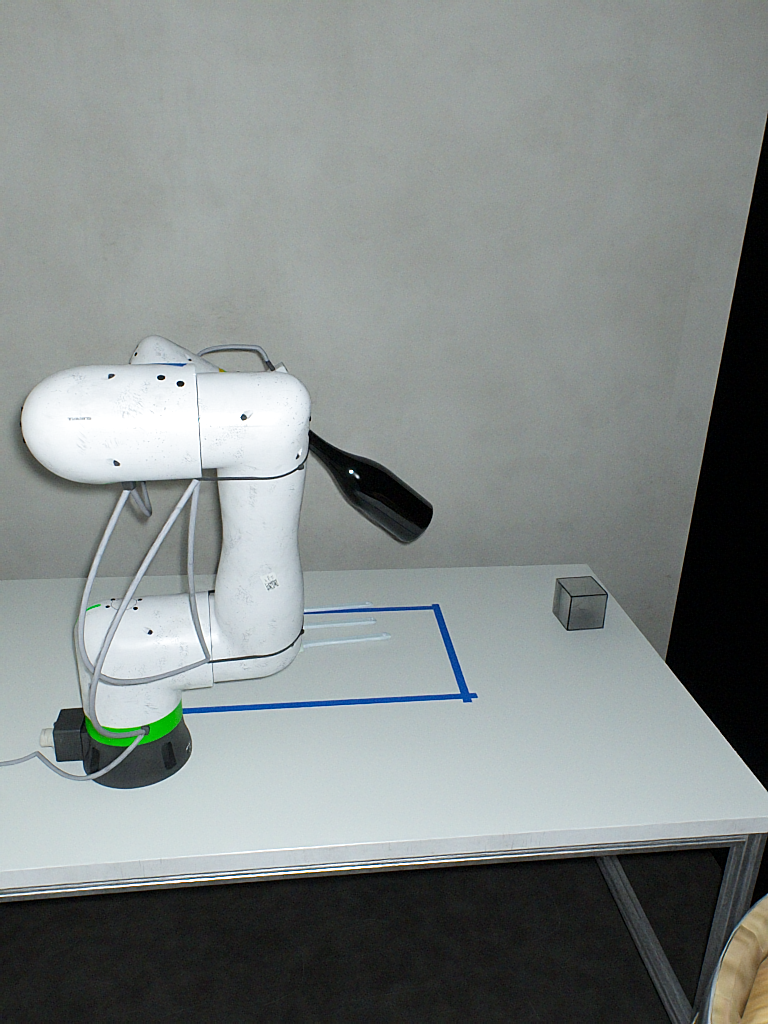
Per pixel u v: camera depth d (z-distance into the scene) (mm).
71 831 1092
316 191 1675
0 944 1751
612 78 1660
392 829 1113
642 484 2009
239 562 1029
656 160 1729
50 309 1702
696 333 1881
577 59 1640
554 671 1481
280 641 1135
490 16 1594
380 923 1825
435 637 1576
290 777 1201
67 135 1588
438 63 1614
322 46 1580
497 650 1540
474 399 1879
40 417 815
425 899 1889
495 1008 1651
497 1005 1657
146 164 1622
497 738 1300
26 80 1547
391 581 1786
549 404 1904
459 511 1980
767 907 813
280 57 1579
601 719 1355
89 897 1866
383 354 1816
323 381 1823
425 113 1644
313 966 1723
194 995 1656
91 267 1681
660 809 1166
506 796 1179
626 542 2065
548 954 1768
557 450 1950
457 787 1193
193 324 1746
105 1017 1609
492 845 1119
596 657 1529
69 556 1910
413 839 1099
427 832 1110
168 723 1179
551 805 1165
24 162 1597
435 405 1874
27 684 1394
